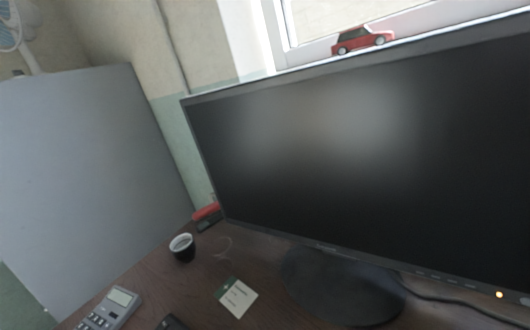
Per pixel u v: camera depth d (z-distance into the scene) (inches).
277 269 18.77
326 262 17.37
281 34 23.75
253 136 14.49
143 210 38.10
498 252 9.53
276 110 12.62
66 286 30.65
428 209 10.37
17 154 26.70
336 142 11.45
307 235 15.79
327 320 14.09
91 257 32.71
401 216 11.25
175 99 32.78
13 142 26.42
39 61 41.08
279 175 14.73
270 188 15.78
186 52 26.80
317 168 12.81
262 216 17.76
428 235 10.91
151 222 39.22
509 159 8.02
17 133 26.64
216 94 14.73
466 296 13.42
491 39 7.01
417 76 8.44
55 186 29.40
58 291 30.03
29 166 27.50
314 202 14.07
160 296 19.43
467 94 7.88
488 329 11.80
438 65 7.97
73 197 30.87
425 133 9.10
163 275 21.62
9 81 26.00
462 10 15.15
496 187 8.59
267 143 14.09
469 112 8.06
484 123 7.97
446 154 9.02
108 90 33.55
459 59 7.60
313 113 11.45
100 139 33.01
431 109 8.64
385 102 9.41
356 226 13.08
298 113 11.93
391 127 9.71
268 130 13.58
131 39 32.94
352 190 12.17
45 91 28.34
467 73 7.65
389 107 9.41
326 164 12.36
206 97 15.39
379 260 13.28
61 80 29.47
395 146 9.96
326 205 13.64
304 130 12.19
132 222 36.83
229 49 22.63
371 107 9.80
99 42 39.75
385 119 9.70
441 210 10.07
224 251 22.42
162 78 32.44
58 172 29.58
